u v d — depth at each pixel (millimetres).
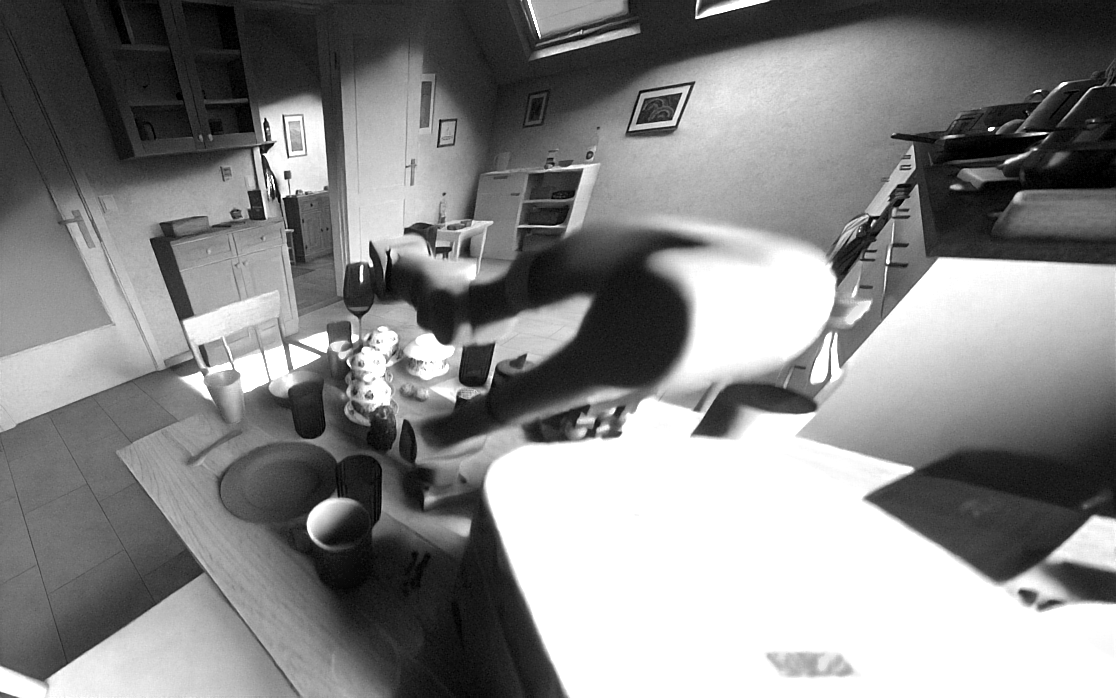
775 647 185
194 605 796
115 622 1270
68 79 1936
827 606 197
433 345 806
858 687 169
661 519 251
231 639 730
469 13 3327
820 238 2999
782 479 267
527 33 3419
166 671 695
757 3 2605
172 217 2522
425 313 445
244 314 1125
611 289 190
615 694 177
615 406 545
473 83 3763
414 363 845
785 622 193
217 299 2622
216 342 2760
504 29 3370
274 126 4702
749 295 158
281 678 665
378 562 500
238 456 719
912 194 1502
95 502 1768
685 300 158
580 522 256
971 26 2241
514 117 4043
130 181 2288
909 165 2028
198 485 663
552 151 3815
